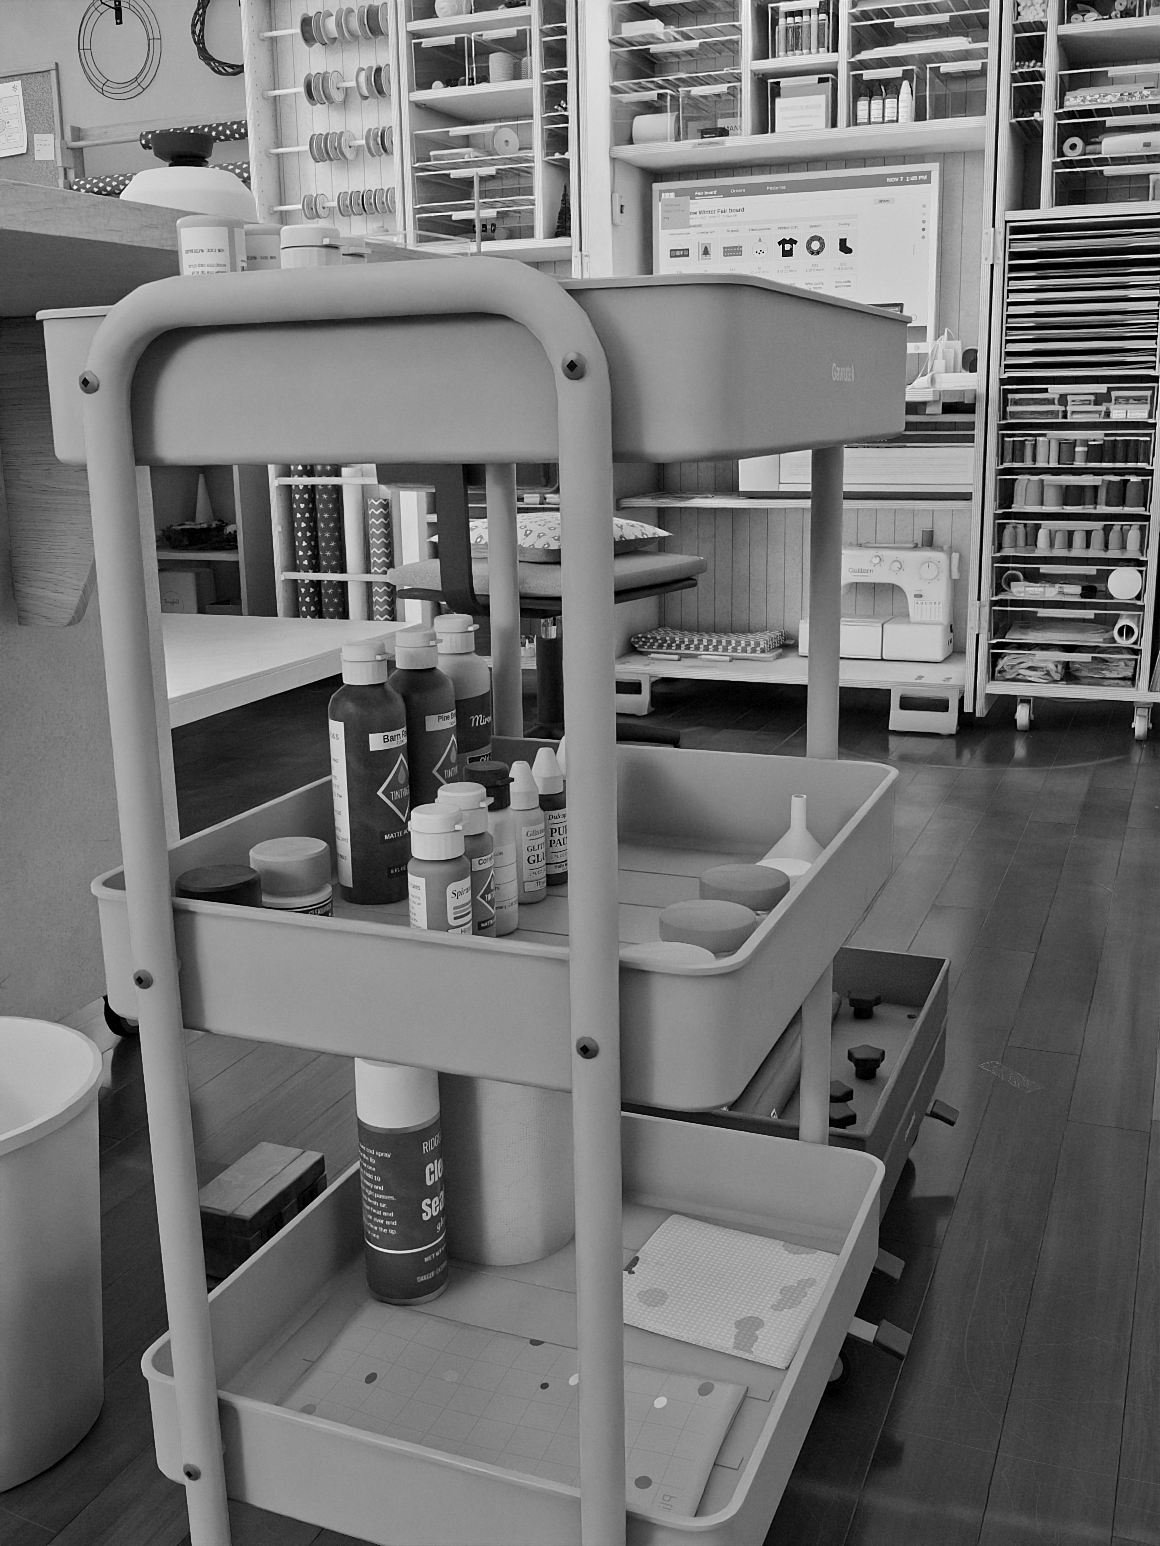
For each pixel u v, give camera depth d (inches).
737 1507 29.12
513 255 147.02
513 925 35.85
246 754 131.57
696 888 38.95
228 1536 33.14
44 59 180.06
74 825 64.36
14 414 57.55
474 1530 30.92
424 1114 39.69
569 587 24.34
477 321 24.92
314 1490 32.42
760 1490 31.14
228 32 170.02
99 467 27.32
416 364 25.51
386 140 144.72
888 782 38.16
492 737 44.33
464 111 147.76
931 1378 45.87
